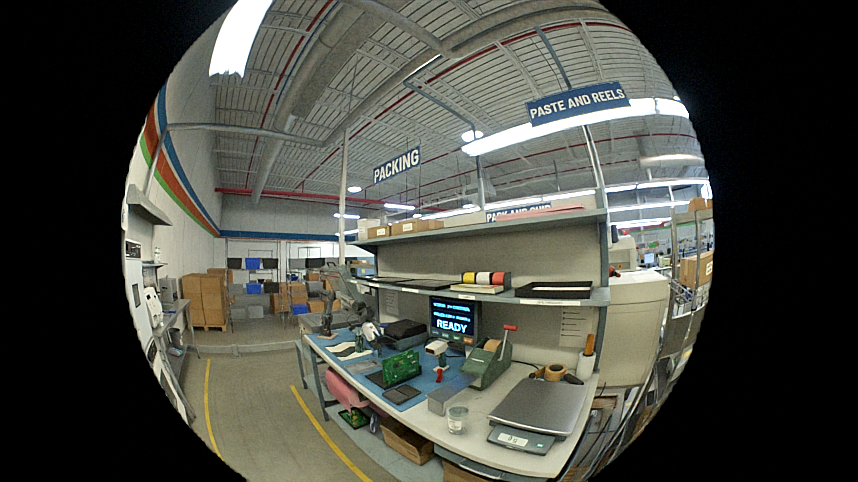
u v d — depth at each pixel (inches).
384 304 78.96
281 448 36.58
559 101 39.20
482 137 92.26
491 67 157.19
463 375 34.87
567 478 16.36
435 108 227.51
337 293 59.00
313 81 74.06
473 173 382.92
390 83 66.94
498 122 249.82
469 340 43.01
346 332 68.32
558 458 12.06
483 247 51.80
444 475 29.65
